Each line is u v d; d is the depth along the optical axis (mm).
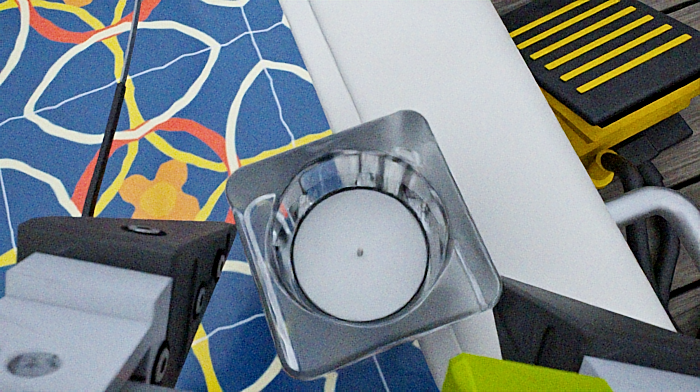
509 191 192
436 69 208
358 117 200
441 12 215
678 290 1169
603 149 748
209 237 118
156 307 86
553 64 713
